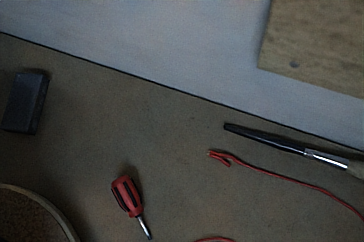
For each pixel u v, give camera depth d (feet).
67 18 1.376
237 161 1.544
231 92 1.458
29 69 1.873
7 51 1.929
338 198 1.458
